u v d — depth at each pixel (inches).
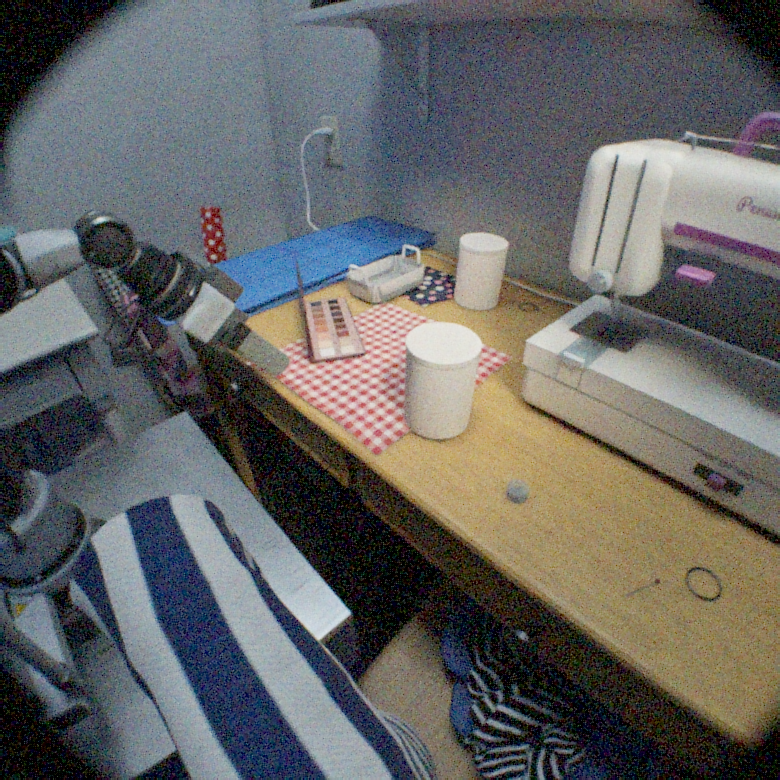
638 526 14.71
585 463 17.15
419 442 18.09
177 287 15.29
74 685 12.01
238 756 4.38
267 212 51.61
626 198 13.75
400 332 25.47
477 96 28.52
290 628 6.07
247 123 44.87
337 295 29.59
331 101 38.55
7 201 32.07
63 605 16.12
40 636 13.73
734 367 16.56
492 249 25.40
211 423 45.43
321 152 42.90
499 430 18.70
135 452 26.40
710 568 13.27
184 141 41.19
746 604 12.17
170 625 5.33
